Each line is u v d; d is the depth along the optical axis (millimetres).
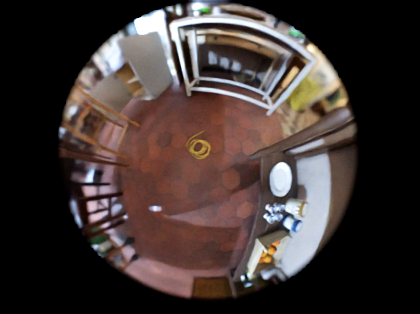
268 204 340
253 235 279
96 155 332
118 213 368
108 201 268
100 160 242
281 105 862
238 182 534
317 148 227
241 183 532
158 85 726
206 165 570
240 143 626
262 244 196
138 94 705
